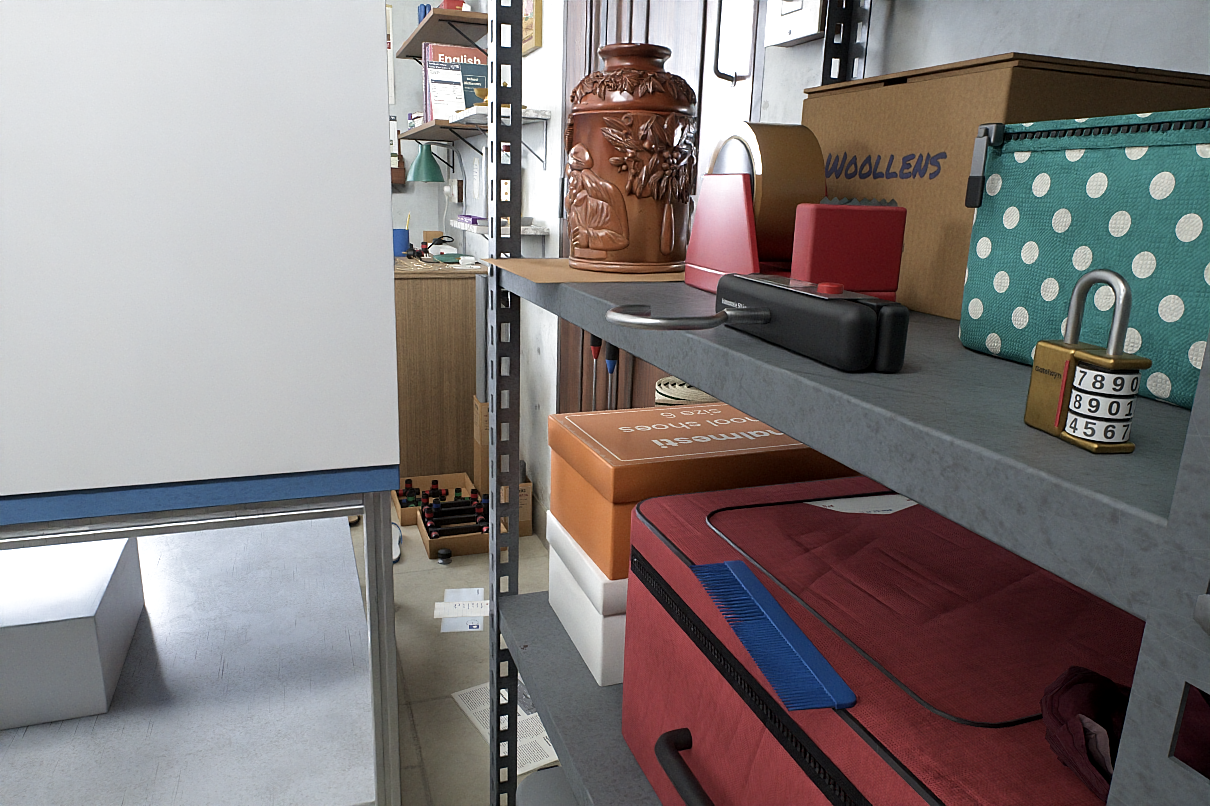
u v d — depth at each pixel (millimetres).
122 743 1198
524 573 2275
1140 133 326
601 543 801
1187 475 193
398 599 2109
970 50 830
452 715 1655
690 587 584
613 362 1745
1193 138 305
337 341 899
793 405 356
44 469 830
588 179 745
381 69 849
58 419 824
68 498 850
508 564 988
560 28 2063
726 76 1266
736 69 1265
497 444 911
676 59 1459
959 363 393
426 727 1616
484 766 1513
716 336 443
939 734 407
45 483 833
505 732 1044
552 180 2198
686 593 591
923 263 562
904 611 526
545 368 2363
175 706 1286
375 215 881
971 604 538
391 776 1072
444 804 1417
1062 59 496
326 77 833
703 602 565
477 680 1775
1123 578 215
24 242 778
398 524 2571
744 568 574
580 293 620
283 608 1590
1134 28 668
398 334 2722
